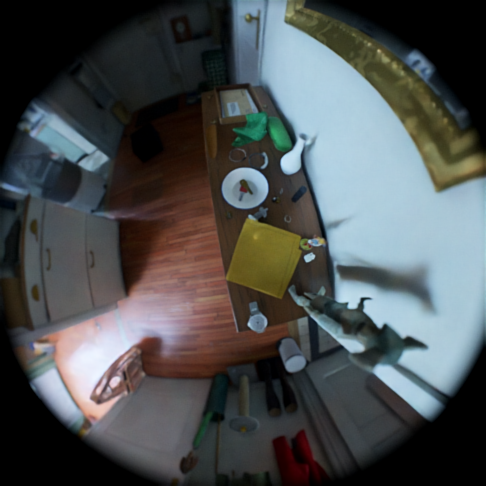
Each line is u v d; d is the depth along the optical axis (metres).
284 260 0.362
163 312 1.111
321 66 0.157
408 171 0.112
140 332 1.084
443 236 0.082
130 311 1.103
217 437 0.461
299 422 0.541
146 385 0.876
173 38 0.580
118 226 1.176
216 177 0.388
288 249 0.364
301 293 0.359
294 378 0.985
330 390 0.672
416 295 0.123
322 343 1.088
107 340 1.055
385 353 0.086
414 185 0.110
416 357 0.100
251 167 0.391
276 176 0.389
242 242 0.363
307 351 1.081
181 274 1.146
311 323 1.111
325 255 0.369
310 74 0.198
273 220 0.377
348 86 0.137
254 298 0.357
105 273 0.893
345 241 0.298
